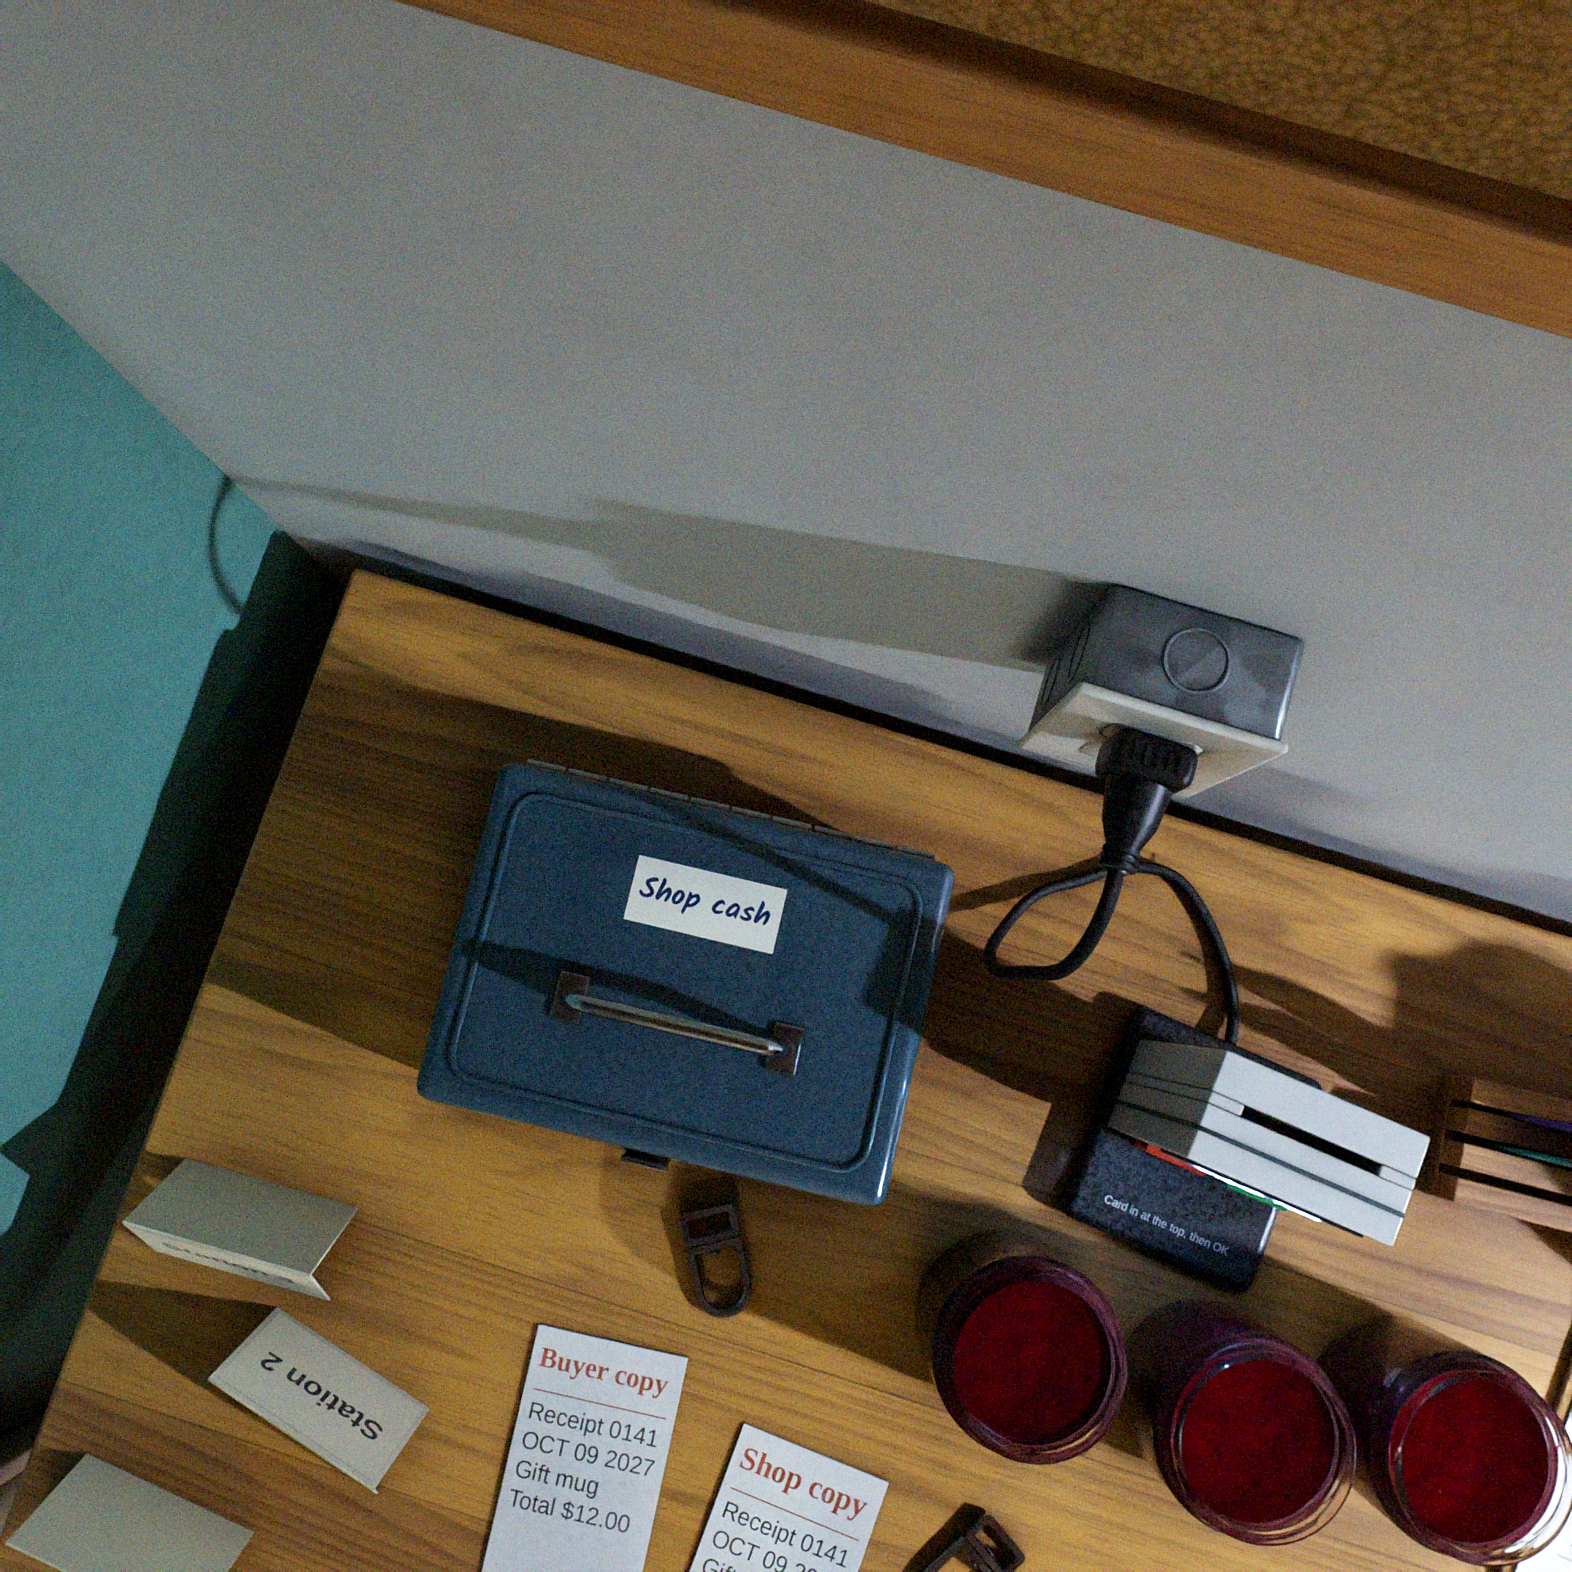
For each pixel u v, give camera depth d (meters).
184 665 0.752
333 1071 0.733
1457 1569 0.699
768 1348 0.713
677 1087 0.656
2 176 0.442
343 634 0.768
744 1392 0.710
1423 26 0.201
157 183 0.412
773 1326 0.715
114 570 0.656
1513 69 0.203
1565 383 0.295
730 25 0.233
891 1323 0.715
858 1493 0.701
